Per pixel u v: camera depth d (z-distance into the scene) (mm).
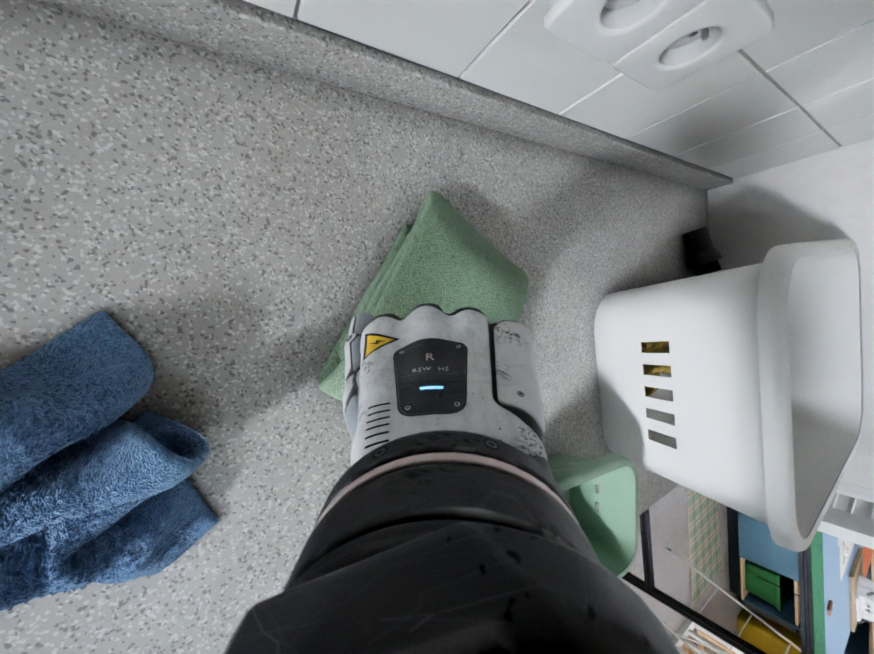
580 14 219
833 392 611
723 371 389
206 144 260
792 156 622
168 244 248
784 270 335
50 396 192
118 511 206
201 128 258
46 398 190
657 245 643
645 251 619
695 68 284
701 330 402
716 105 421
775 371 337
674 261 681
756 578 3089
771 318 334
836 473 486
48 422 179
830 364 609
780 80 380
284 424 290
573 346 505
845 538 689
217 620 265
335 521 57
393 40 275
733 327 374
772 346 336
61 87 218
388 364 131
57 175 217
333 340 313
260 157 280
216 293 264
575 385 508
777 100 423
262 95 280
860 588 1714
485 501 53
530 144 454
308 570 50
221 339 266
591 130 452
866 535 663
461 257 331
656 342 584
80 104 223
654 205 636
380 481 61
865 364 609
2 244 205
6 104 205
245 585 275
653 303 456
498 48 294
